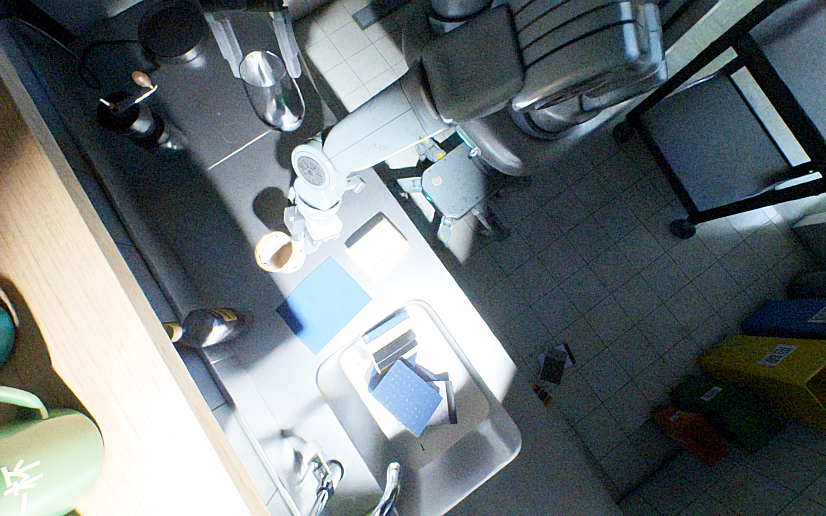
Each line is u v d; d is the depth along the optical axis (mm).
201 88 791
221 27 407
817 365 1104
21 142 258
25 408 201
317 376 693
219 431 239
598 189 1638
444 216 1365
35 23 838
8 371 231
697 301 1553
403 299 714
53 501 189
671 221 1613
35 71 698
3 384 230
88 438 214
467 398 861
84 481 207
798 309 1382
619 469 1441
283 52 427
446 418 798
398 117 274
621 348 1520
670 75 1735
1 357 226
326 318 707
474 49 224
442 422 797
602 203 1627
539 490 656
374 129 293
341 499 653
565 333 1531
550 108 529
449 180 1365
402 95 258
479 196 1355
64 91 736
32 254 244
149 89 622
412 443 845
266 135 772
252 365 693
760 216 1617
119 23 818
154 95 788
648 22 322
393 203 747
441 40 229
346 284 717
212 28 407
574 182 1644
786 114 1005
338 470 642
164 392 229
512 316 1542
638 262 1582
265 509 233
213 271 723
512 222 1612
